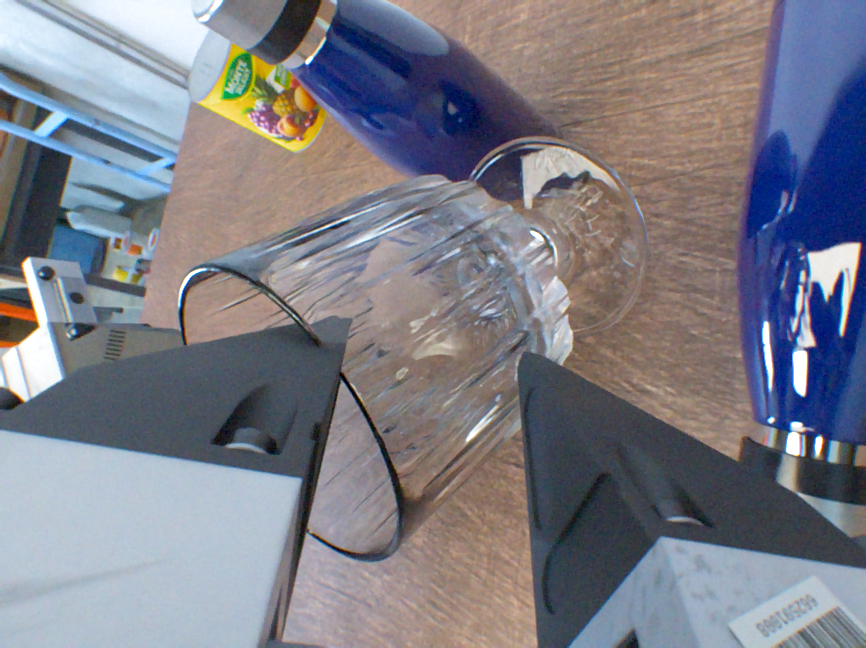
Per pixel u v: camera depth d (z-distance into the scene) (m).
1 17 1.398
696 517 0.069
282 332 0.098
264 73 0.462
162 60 0.735
